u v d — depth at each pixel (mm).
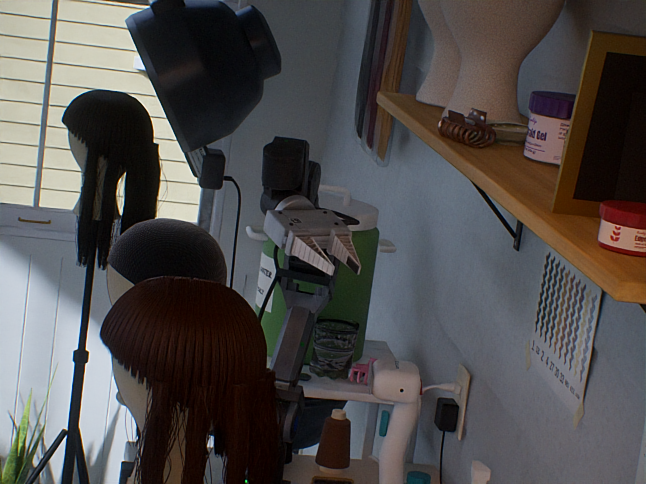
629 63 1764
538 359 2492
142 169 4179
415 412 2653
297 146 2509
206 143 4194
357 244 3156
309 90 4633
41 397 4714
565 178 1811
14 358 4679
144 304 2237
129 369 2229
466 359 2905
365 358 3289
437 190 3249
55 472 4767
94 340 4699
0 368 4680
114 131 4125
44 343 4681
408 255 3465
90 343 4699
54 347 4688
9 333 4662
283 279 2830
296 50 4605
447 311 3085
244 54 4096
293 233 2407
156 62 4035
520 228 2639
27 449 4582
